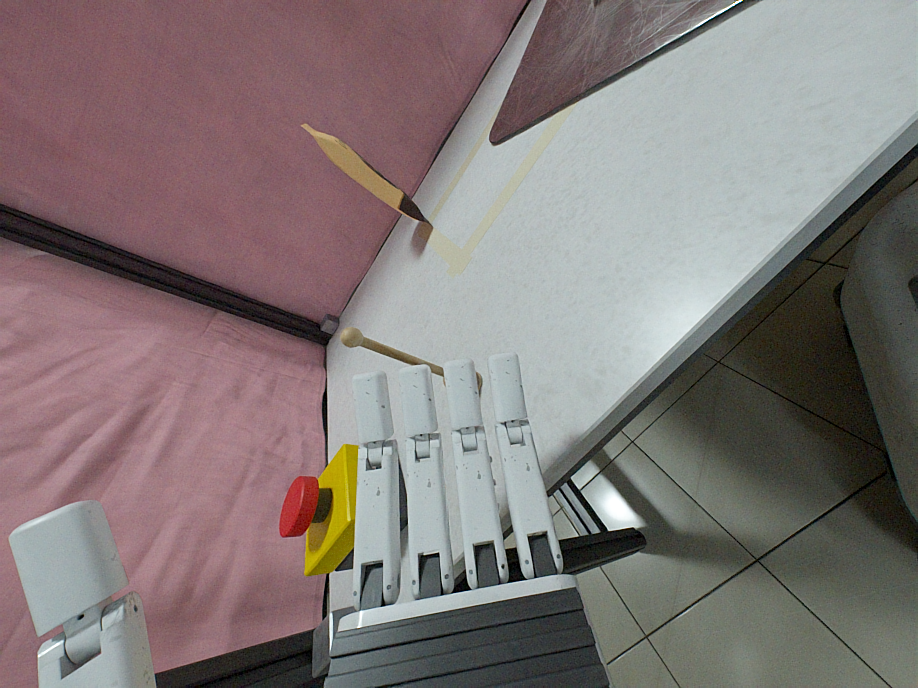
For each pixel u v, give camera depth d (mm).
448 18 426
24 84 320
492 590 87
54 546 77
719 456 662
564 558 446
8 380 263
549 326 195
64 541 78
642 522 720
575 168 233
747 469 624
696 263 143
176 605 215
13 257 351
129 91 353
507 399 120
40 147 352
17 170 352
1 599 176
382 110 454
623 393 146
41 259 370
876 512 499
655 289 152
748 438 639
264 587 252
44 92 328
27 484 223
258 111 398
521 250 245
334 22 389
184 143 390
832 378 585
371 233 548
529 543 103
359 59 418
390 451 117
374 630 80
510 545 944
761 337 682
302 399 466
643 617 659
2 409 243
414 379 118
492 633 79
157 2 322
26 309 312
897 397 328
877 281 349
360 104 437
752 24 167
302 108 411
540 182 260
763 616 544
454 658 74
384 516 105
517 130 327
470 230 323
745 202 137
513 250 253
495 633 79
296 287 545
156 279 434
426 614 84
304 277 545
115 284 407
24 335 299
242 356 441
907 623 449
